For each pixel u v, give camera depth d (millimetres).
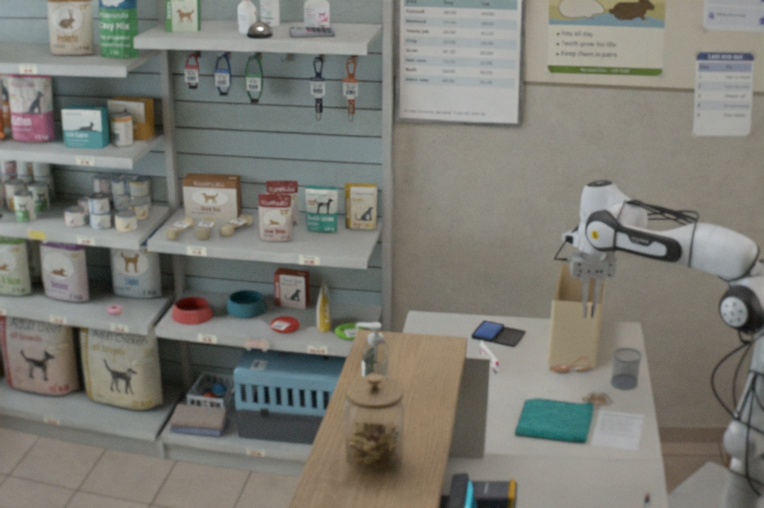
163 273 3813
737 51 3260
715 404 3603
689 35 3275
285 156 3597
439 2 3377
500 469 2343
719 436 3627
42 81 3438
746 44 3248
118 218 3458
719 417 3615
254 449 3492
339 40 3140
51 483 3372
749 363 3538
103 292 3749
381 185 3566
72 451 3591
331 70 3488
